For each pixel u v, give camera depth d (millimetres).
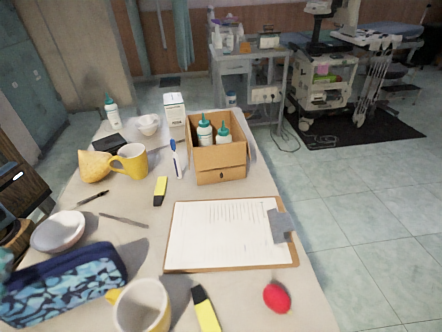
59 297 452
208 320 454
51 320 479
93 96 2689
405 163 1989
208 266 550
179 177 801
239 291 506
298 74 2377
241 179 792
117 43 2403
